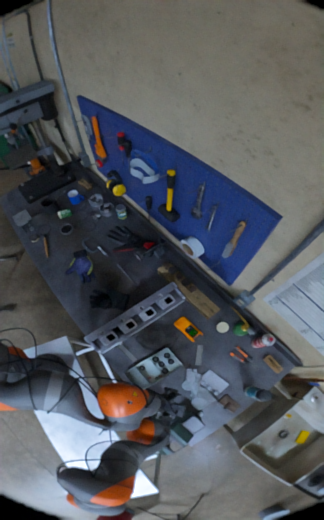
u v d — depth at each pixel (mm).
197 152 795
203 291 1457
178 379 1205
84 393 1146
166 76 623
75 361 1234
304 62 325
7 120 1199
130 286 1469
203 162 803
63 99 1340
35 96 1166
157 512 1208
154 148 936
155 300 1218
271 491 1311
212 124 650
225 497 1323
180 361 1254
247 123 557
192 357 1265
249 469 1503
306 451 1149
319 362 1043
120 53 664
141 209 1607
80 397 566
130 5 423
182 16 390
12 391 501
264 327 1310
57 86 1263
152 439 768
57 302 2309
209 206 926
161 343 1303
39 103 1245
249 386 1162
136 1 395
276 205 684
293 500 1152
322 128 416
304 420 1319
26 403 499
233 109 555
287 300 952
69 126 1607
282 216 692
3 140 2749
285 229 719
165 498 1337
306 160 505
